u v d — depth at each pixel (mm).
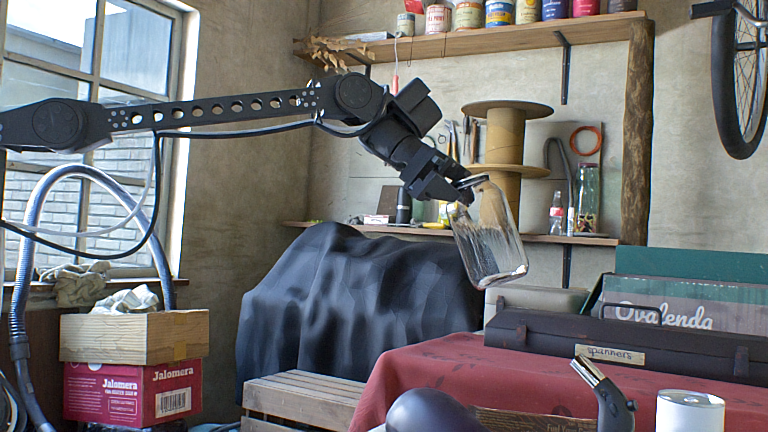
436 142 2905
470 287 2033
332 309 2151
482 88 2832
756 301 1506
